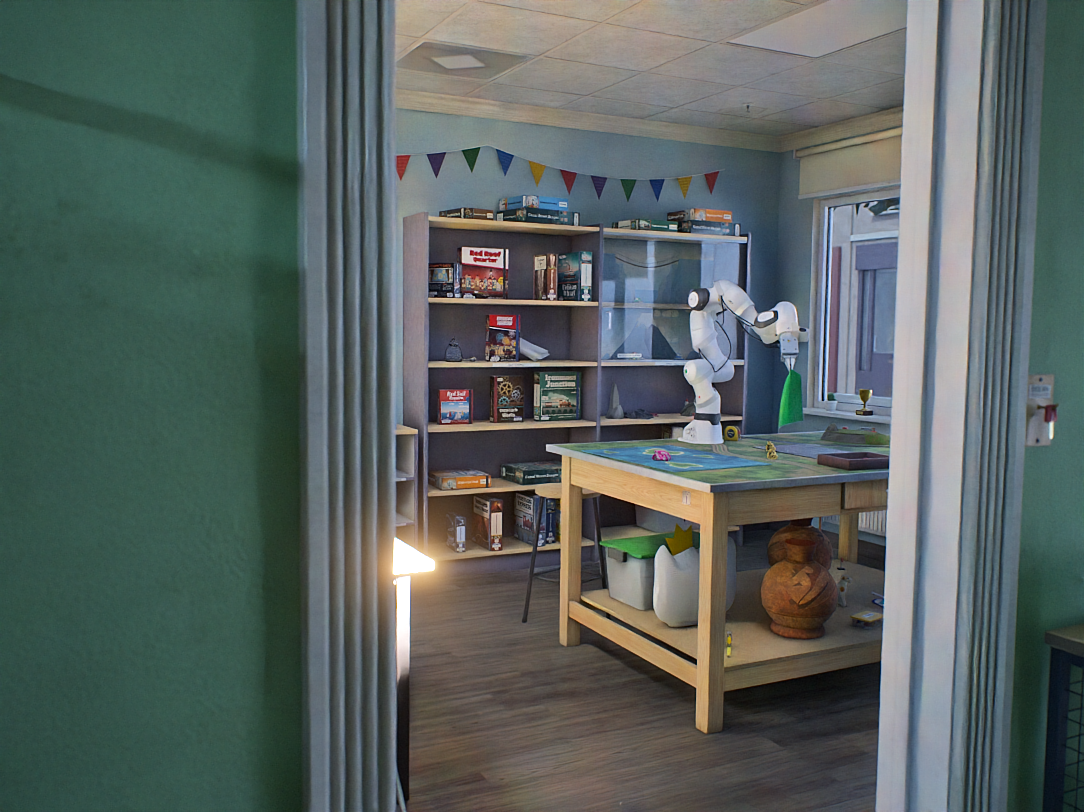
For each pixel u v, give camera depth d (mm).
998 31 1523
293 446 1096
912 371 1660
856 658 3802
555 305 5971
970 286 1567
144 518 1031
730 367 4580
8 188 952
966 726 1610
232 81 1038
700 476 3543
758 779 3143
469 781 3105
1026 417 1632
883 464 3794
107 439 1009
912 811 1699
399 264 5689
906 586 1683
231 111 1040
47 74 960
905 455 1694
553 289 5804
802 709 3727
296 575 1109
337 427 1098
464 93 5626
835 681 4028
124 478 1019
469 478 5625
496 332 5782
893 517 1721
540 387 5907
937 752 1648
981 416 1571
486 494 5891
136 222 1006
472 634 4583
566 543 4391
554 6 4075
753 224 6822
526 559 5830
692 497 3543
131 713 1040
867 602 4375
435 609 4979
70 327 986
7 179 951
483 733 3472
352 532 1116
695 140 6536
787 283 6850
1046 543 1699
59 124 968
